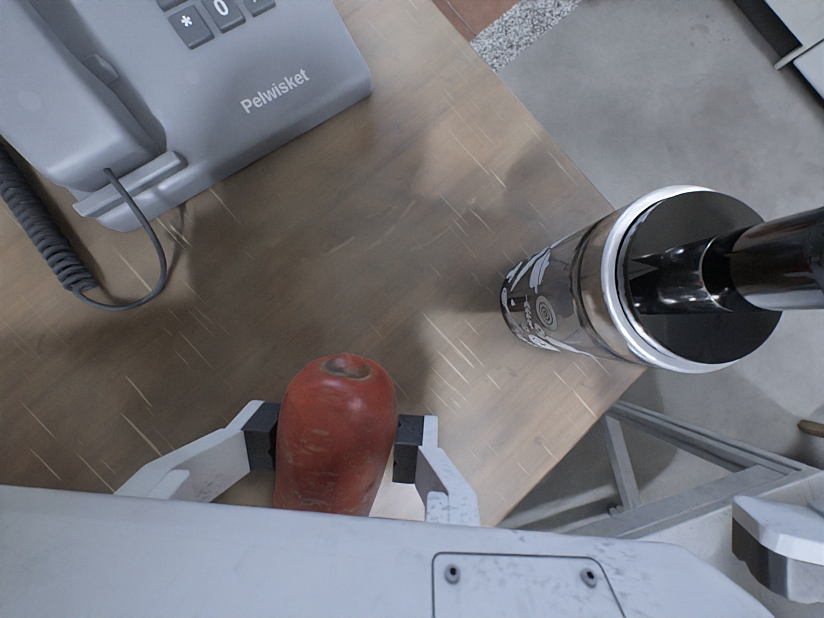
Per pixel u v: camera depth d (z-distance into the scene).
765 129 1.123
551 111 1.050
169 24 0.169
